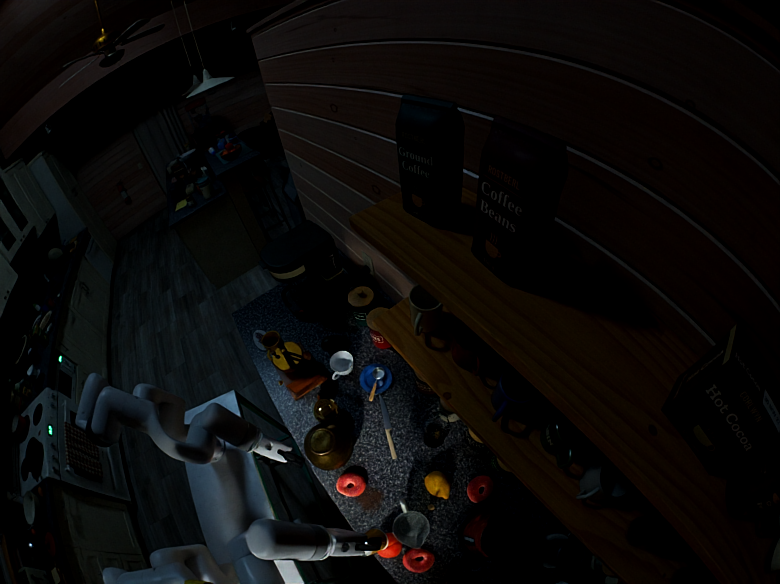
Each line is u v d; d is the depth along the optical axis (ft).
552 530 2.202
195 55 9.797
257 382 7.079
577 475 1.495
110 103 8.558
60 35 2.472
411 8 1.114
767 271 0.406
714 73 0.281
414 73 1.471
